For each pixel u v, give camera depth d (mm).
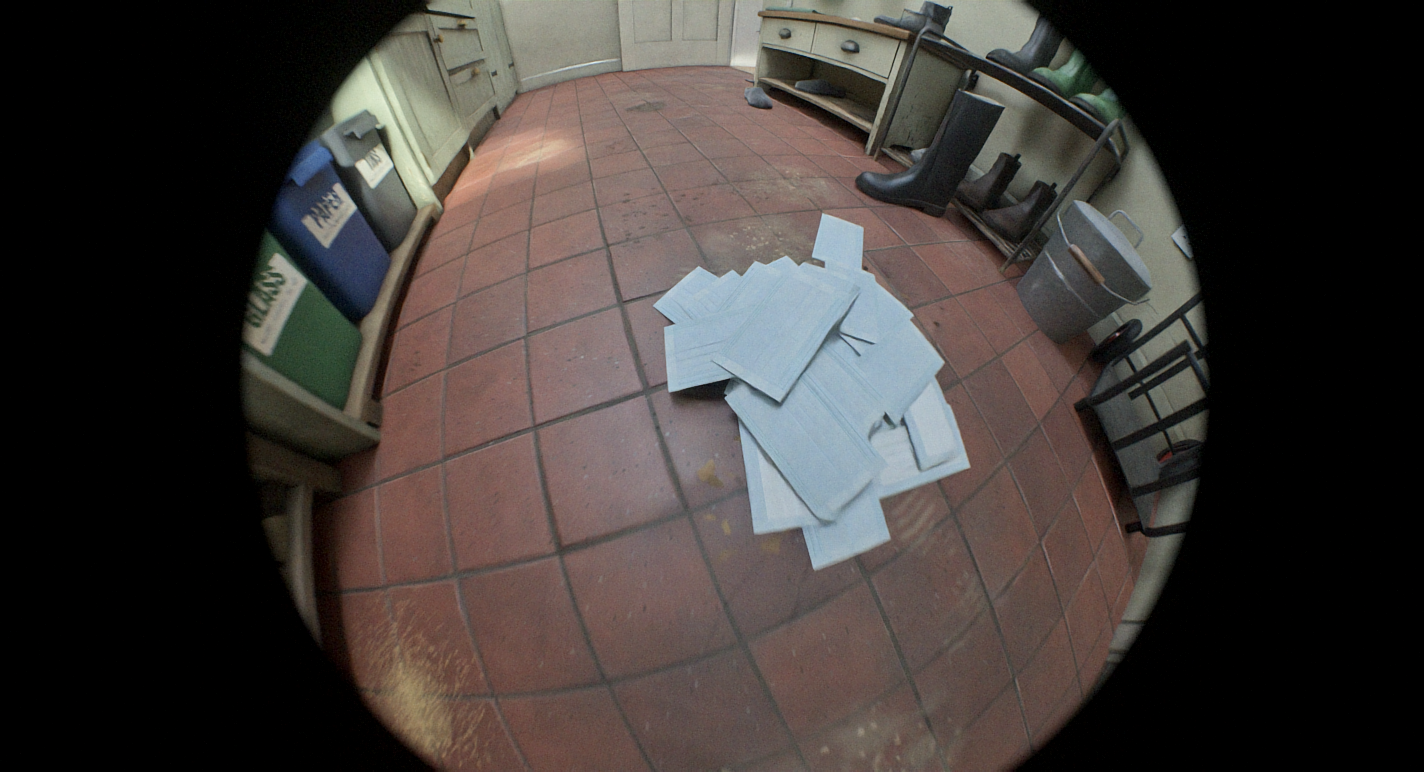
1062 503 326
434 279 466
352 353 298
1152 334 302
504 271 475
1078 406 411
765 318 372
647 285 467
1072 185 325
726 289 423
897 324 426
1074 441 384
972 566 290
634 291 460
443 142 541
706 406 379
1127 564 248
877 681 227
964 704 194
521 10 937
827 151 826
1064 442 382
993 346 472
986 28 385
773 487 323
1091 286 355
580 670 221
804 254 529
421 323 413
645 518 311
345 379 276
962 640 242
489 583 251
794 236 555
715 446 356
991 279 582
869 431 355
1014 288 588
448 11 346
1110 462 363
